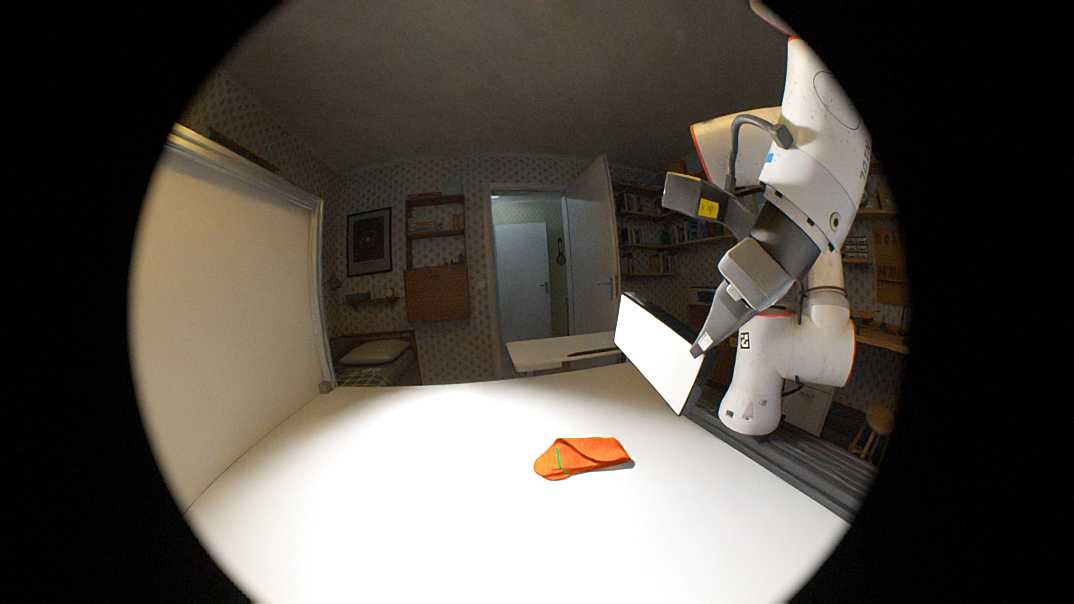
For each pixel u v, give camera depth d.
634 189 2.429
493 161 2.290
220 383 0.220
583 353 1.074
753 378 0.277
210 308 0.212
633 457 0.363
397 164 2.108
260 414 0.336
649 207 2.445
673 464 0.315
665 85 1.022
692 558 0.128
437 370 2.416
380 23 0.435
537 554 0.197
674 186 0.126
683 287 2.533
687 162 1.814
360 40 0.499
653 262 2.557
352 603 0.072
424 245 2.269
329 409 0.547
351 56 0.592
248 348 0.339
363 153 1.758
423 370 2.390
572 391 0.685
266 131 0.671
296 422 0.437
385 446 0.422
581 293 2.336
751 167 0.126
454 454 0.418
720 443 0.321
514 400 0.656
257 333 0.381
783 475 0.157
